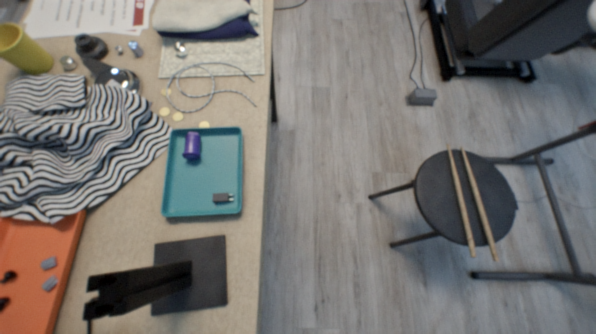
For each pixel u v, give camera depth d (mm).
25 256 402
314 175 1233
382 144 1297
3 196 397
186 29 525
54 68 527
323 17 1583
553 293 1080
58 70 526
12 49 454
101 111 482
